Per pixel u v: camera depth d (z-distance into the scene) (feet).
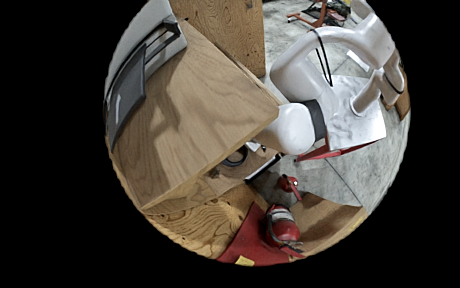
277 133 0.541
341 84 2.127
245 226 1.136
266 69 5.851
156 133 0.376
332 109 0.632
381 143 3.827
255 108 0.385
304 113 0.567
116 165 0.248
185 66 0.496
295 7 9.068
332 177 3.723
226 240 0.677
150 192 0.279
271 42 6.693
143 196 0.263
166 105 0.420
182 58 0.525
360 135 1.697
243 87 0.420
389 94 0.955
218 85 0.432
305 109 0.577
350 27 7.783
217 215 0.988
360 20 9.272
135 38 0.281
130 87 0.232
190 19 2.304
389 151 3.507
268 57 6.180
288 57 0.569
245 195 2.392
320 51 6.228
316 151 2.251
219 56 0.496
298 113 0.556
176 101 0.423
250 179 1.805
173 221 0.444
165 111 0.410
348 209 1.221
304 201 3.117
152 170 0.318
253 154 1.465
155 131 0.379
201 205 0.921
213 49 0.521
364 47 0.401
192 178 0.330
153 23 0.312
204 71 0.468
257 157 1.448
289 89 0.639
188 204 0.726
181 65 0.503
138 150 0.350
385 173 3.074
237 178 1.360
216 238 0.618
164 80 0.479
